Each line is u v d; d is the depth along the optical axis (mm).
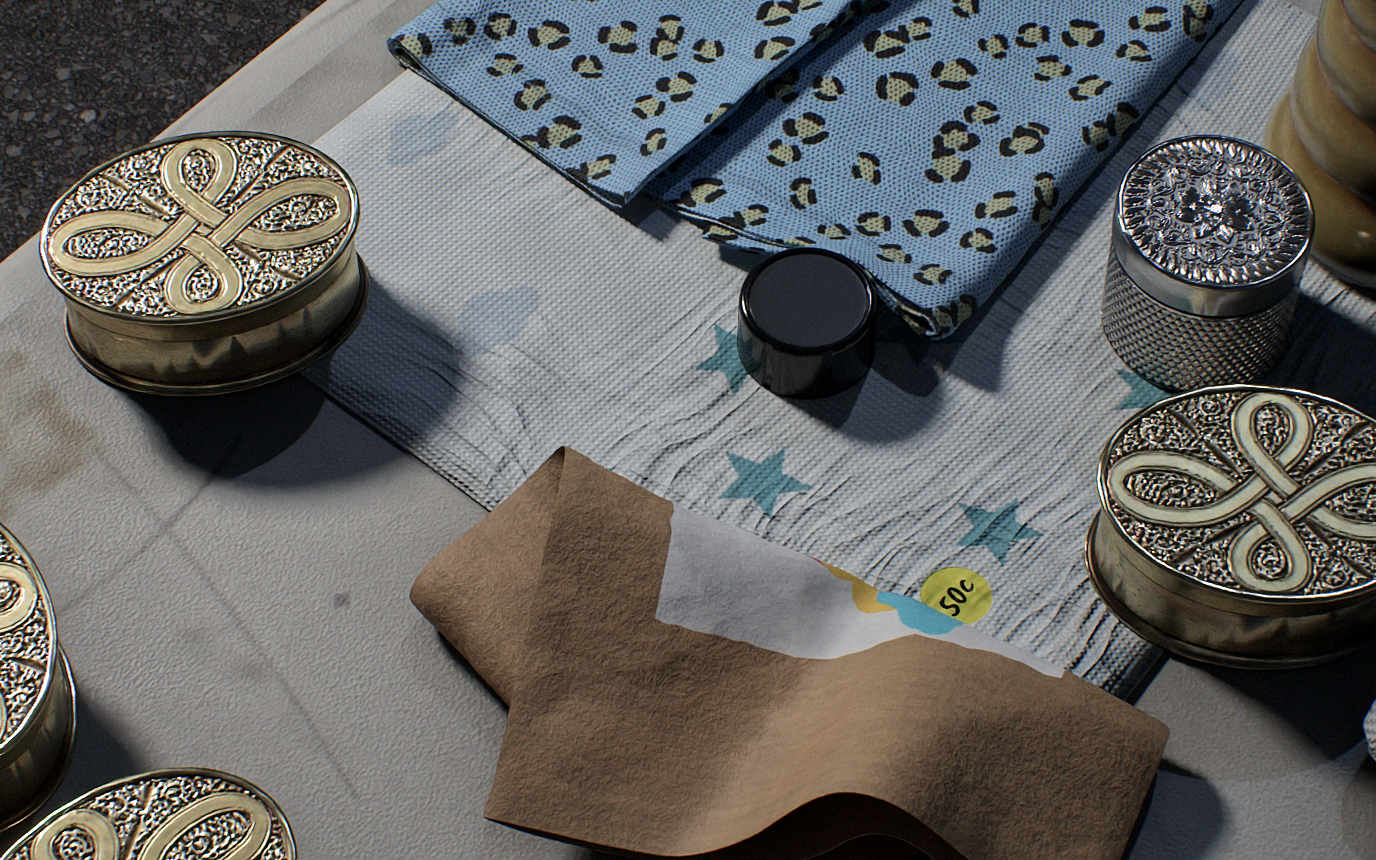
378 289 884
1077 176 897
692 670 795
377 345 872
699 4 943
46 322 880
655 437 852
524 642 787
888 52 930
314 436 855
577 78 925
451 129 919
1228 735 794
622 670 789
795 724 788
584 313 878
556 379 864
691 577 802
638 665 791
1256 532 786
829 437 851
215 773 751
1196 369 848
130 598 824
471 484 843
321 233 850
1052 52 929
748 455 848
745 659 800
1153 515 789
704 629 799
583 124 915
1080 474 842
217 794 747
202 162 866
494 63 929
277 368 863
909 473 844
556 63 929
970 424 853
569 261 889
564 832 766
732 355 868
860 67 927
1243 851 774
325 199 857
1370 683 802
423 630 817
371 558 831
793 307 853
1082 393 859
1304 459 800
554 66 928
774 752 784
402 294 883
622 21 939
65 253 848
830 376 853
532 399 860
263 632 817
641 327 875
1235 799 783
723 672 797
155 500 843
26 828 783
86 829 742
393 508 840
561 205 902
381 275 887
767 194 897
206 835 741
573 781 773
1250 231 831
